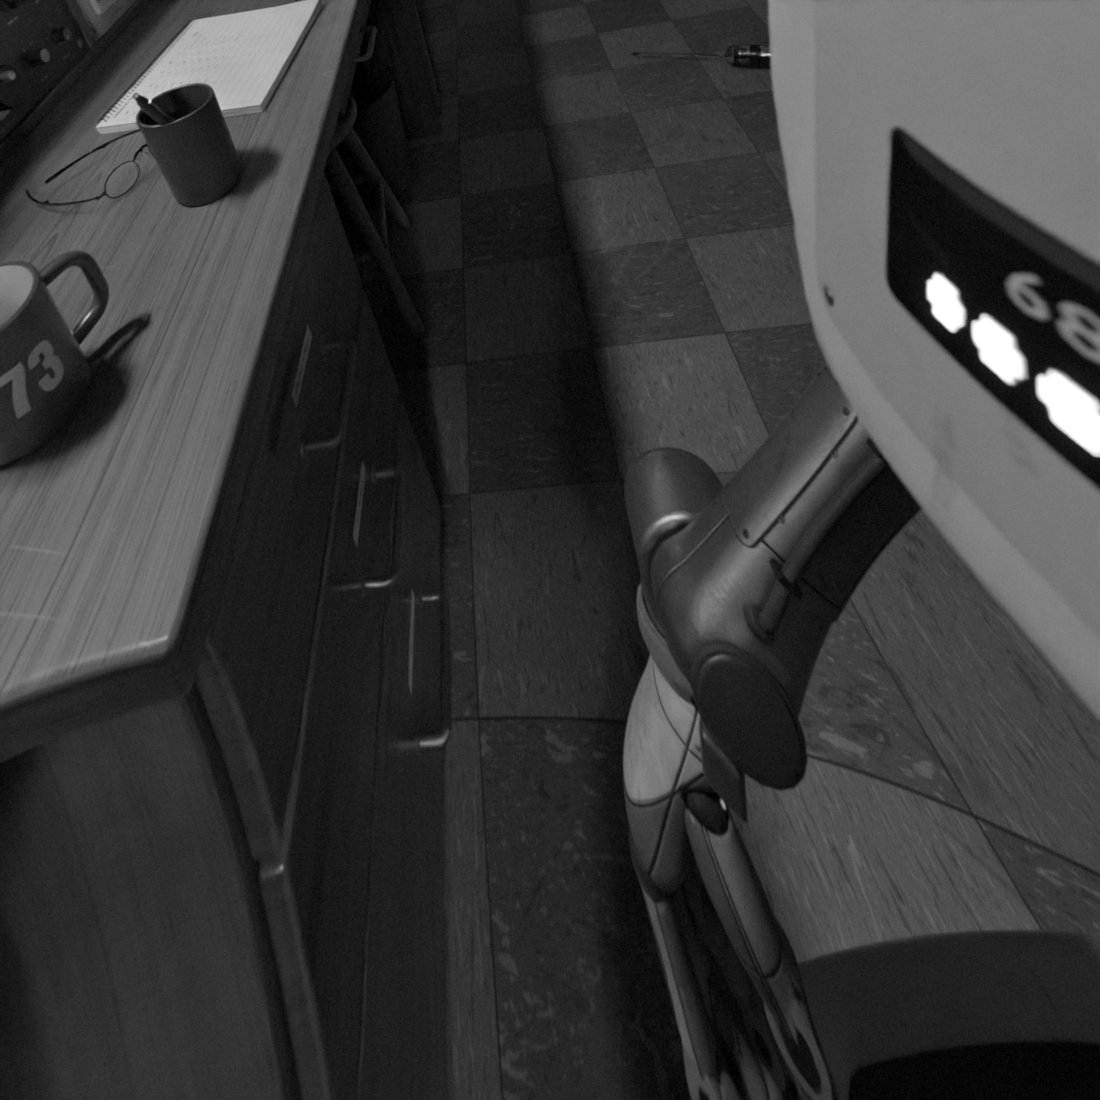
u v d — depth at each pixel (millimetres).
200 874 479
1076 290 103
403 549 818
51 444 468
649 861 555
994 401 126
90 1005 507
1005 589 150
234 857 478
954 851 839
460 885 852
